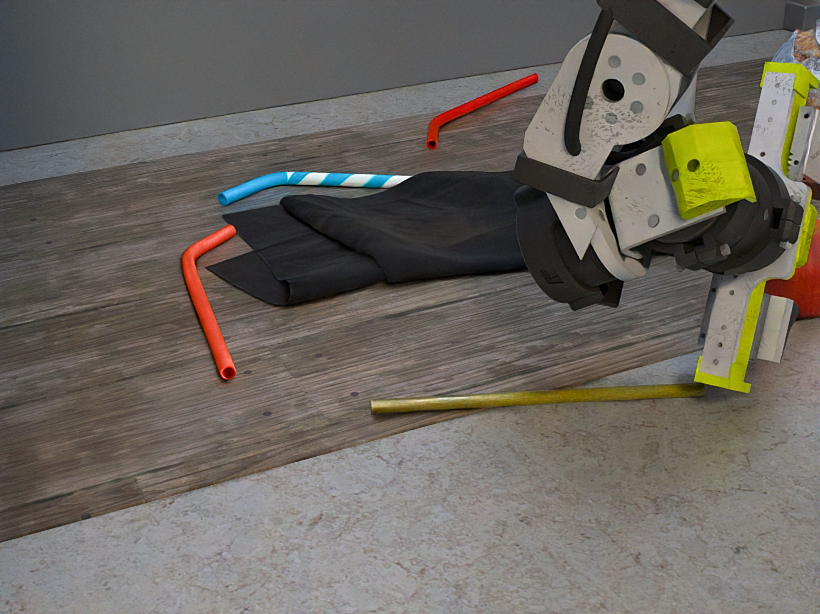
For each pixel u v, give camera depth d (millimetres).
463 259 890
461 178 1032
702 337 712
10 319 842
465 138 1160
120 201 1034
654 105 580
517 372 764
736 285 690
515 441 698
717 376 689
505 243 935
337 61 1275
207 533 627
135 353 795
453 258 889
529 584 587
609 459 680
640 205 619
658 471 669
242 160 1118
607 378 759
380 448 694
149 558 609
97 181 1077
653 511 636
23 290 882
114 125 1199
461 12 1315
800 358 777
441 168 1089
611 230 634
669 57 569
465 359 780
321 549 614
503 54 1359
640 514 634
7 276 904
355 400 737
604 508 640
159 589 588
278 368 774
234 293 871
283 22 1232
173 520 637
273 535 624
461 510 641
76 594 586
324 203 991
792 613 564
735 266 653
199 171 1095
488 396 723
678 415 719
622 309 838
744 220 609
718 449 687
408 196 1025
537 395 725
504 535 621
